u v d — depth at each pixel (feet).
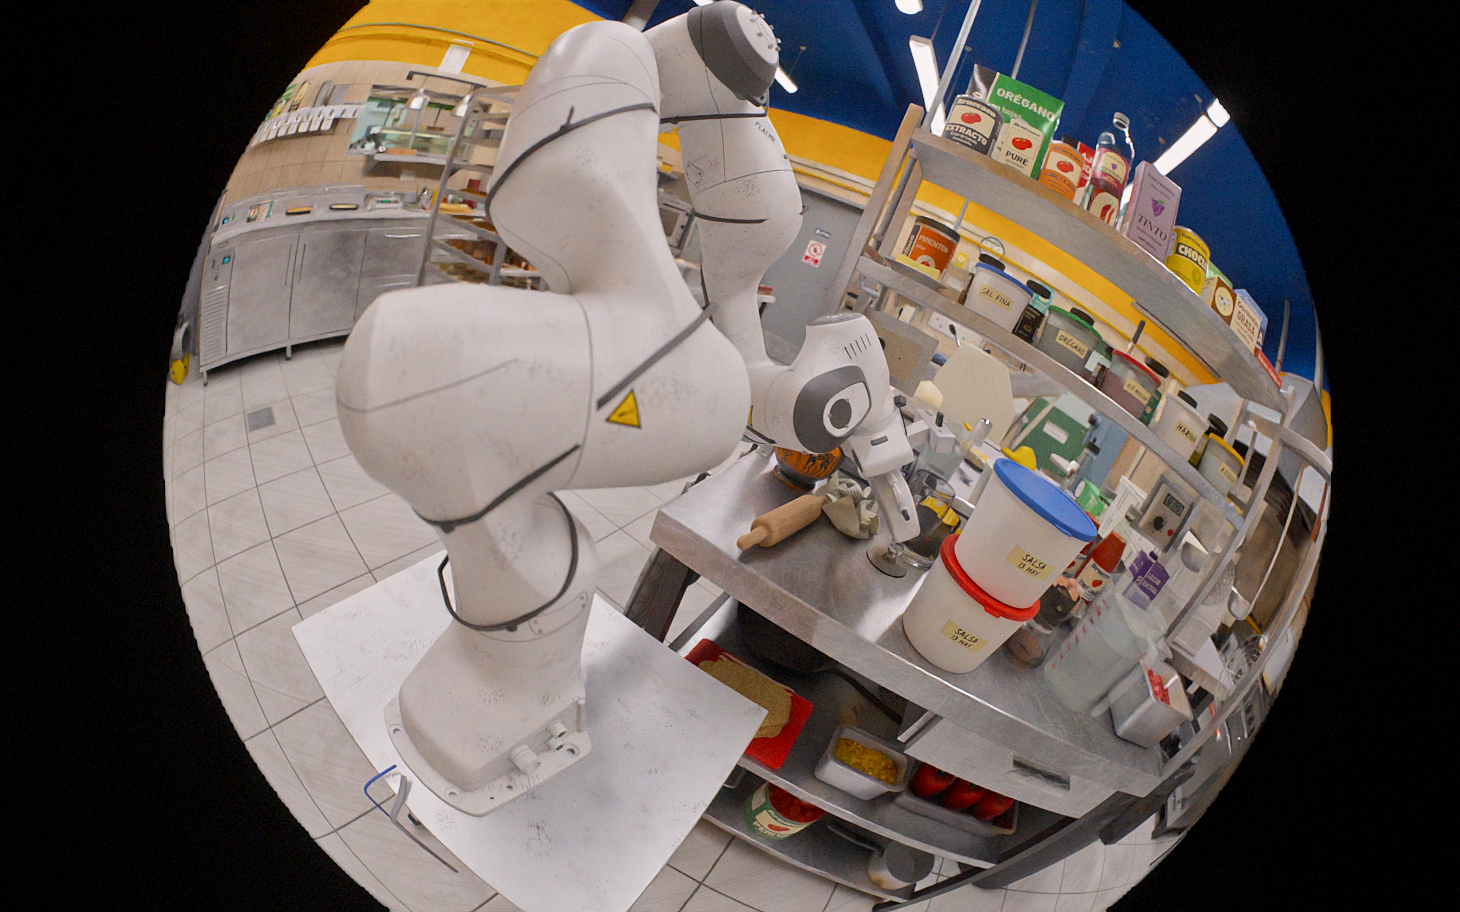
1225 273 8.142
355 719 0.835
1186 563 2.224
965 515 3.358
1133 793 1.249
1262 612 4.093
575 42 0.687
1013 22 5.356
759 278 1.724
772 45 0.918
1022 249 12.894
